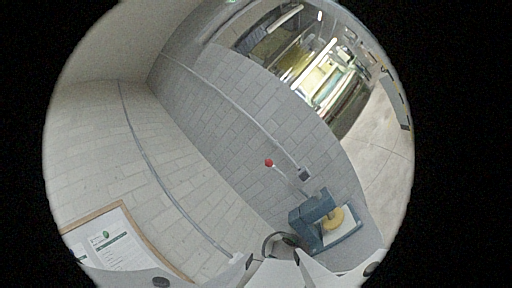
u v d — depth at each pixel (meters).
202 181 0.718
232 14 0.478
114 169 0.372
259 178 0.744
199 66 0.741
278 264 0.235
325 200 0.320
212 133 0.821
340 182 0.499
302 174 0.566
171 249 0.328
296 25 3.333
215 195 0.703
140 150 0.534
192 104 0.842
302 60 2.593
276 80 0.560
